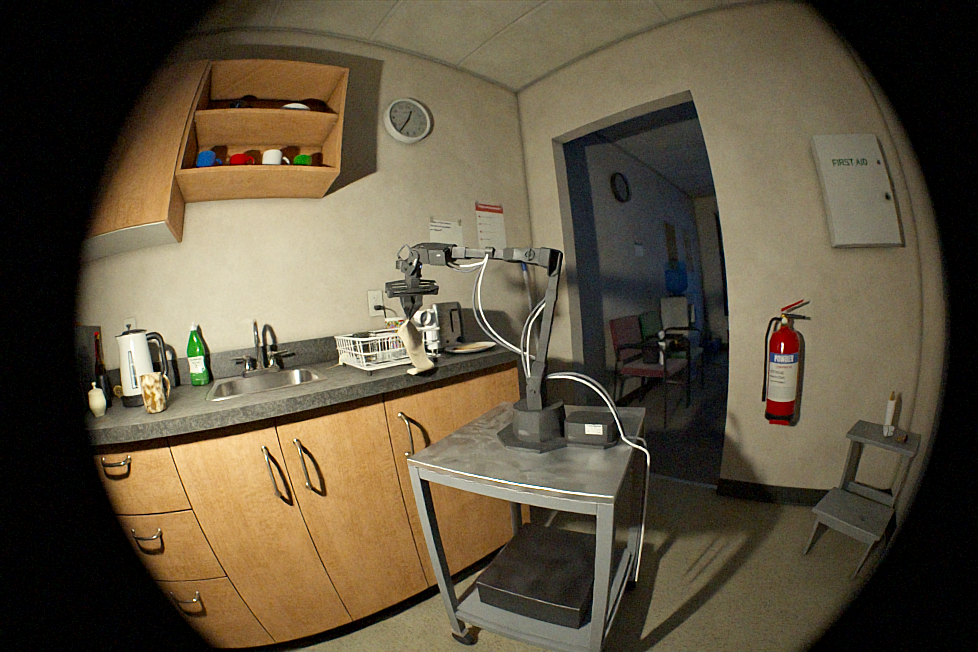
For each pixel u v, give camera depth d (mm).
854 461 814
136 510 332
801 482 1105
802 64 804
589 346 2664
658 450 2098
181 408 554
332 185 1306
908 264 652
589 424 722
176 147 585
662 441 2222
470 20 1306
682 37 1223
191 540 452
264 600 559
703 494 1478
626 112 1618
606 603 532
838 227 844
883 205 650
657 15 1200
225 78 723
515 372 1276
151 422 423
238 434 619
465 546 1090
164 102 480
